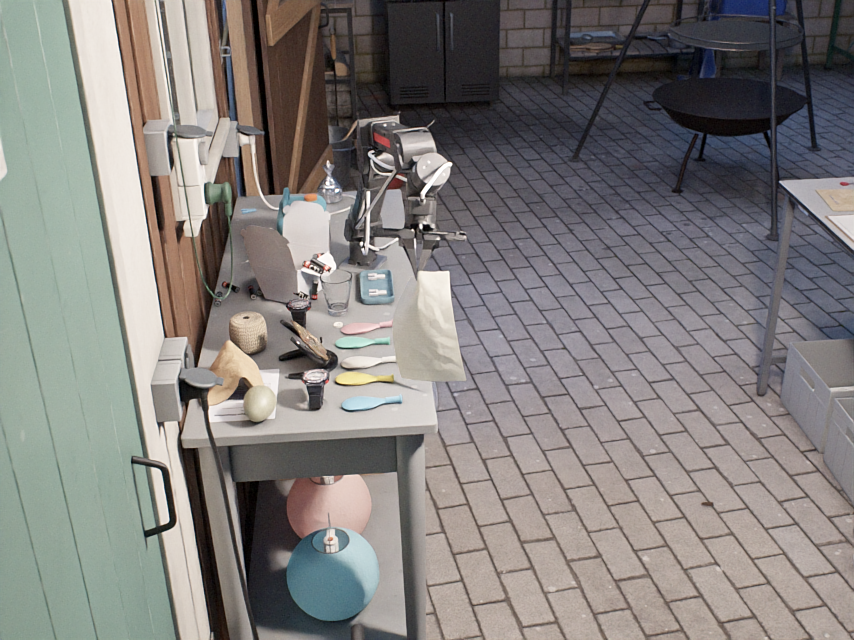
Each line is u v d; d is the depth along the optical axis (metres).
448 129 6.019
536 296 4.082
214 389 1.944
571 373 3.555
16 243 1.060
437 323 1.893
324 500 2.386
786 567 2.673
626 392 3.445
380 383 1.997
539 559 2.720
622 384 3.484
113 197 1.474
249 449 1.913
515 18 6.843
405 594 2.088
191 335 2.117
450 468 3.085
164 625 1.687
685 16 6.919
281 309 2.284
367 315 2.250
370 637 2.218
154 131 1.686
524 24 6.868
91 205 1.368
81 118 1.342
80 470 1.248
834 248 4.424
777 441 3.171
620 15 6.884
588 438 3.207
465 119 6.184
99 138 1.395
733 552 2.728
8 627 0.979
